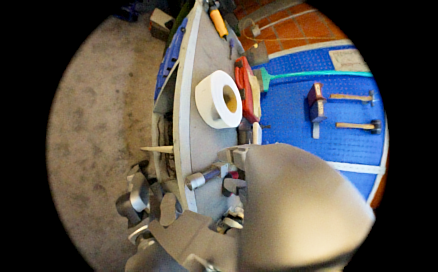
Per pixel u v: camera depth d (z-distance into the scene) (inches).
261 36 16.12
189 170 6.65
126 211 5.88
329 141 11.40
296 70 13.22
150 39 14.97
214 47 7.04
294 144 18.48
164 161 30.41
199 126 7.14
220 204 11.16
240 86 11.51
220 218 11.67
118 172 18.15
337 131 9.53
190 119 6.31
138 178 12.03
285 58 13.87
